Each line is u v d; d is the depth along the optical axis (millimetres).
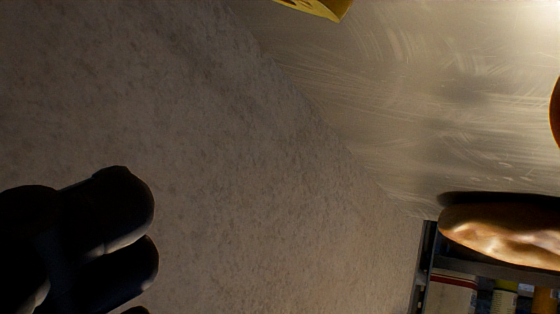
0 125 427
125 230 138
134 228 139
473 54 452
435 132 633
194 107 644
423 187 864
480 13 396
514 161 670
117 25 521
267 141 812
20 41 433
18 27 430
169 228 631
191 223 668
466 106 549
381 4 411
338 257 1151
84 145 504
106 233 136
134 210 138
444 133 630
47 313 144
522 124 563
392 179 856
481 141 630
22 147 447
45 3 449
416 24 427
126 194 138
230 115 715
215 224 716
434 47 454
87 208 134
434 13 408
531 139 595
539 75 462
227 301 768
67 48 473
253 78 754
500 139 613
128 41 536
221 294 752
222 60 683
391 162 775
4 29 420
